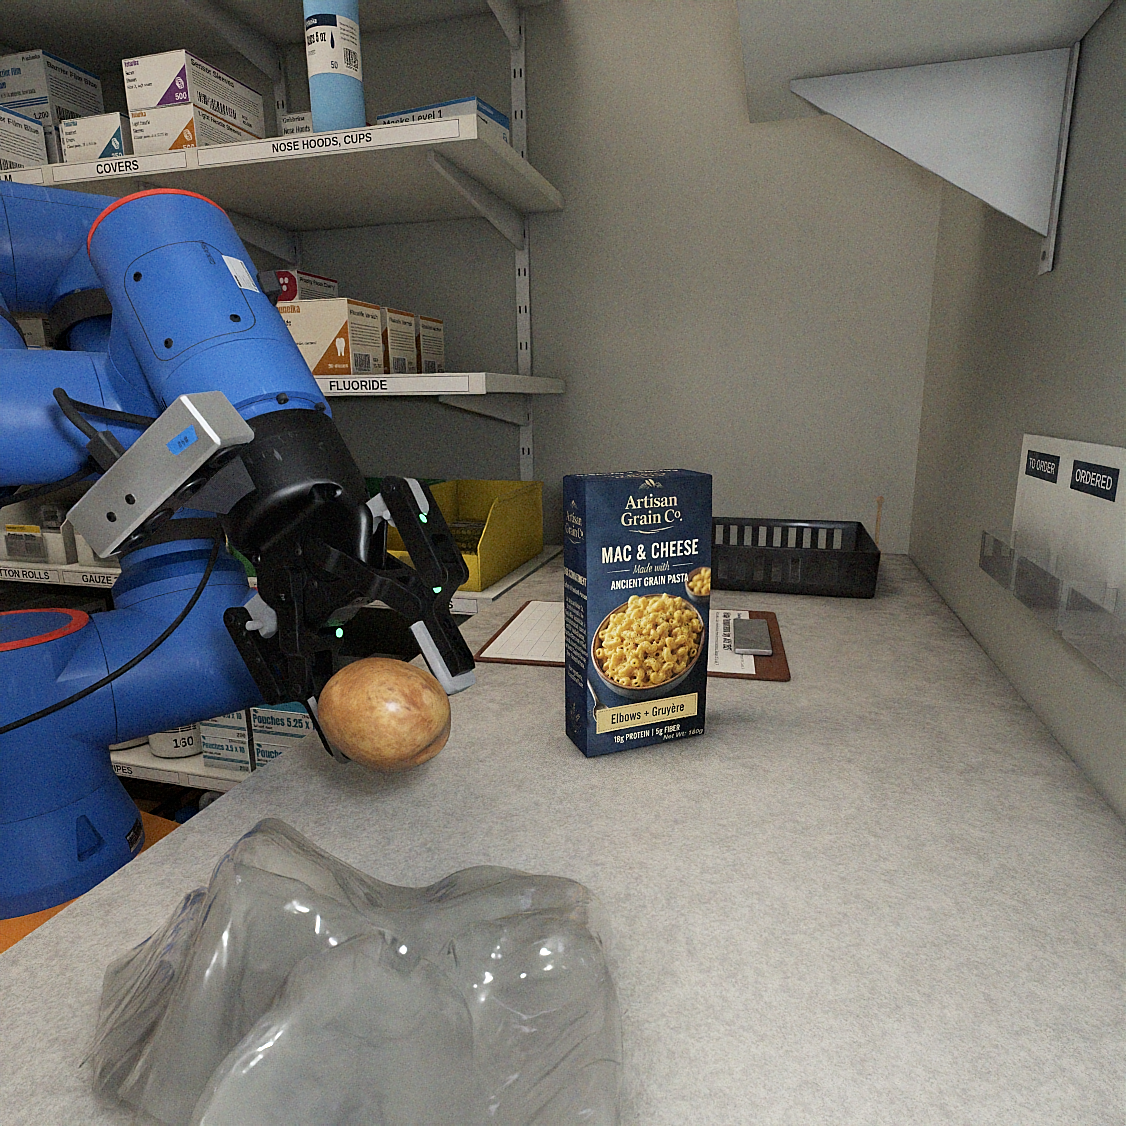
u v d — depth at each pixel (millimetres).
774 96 706
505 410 1259
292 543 376
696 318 1269
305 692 374
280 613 373
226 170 1037
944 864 423
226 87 1089
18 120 1180
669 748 566
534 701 656
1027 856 430
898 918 380
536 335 1350
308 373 396
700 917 382
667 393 1309
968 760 543
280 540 379
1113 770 487
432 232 1361
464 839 451
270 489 351
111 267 384
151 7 1214
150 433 302
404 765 315
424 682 309
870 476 1248
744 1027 315
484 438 1420
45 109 1231
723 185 1213
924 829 457
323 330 1040
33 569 1261
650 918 381
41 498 1391
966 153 645
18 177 1101
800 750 561
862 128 662
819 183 1175
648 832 457
